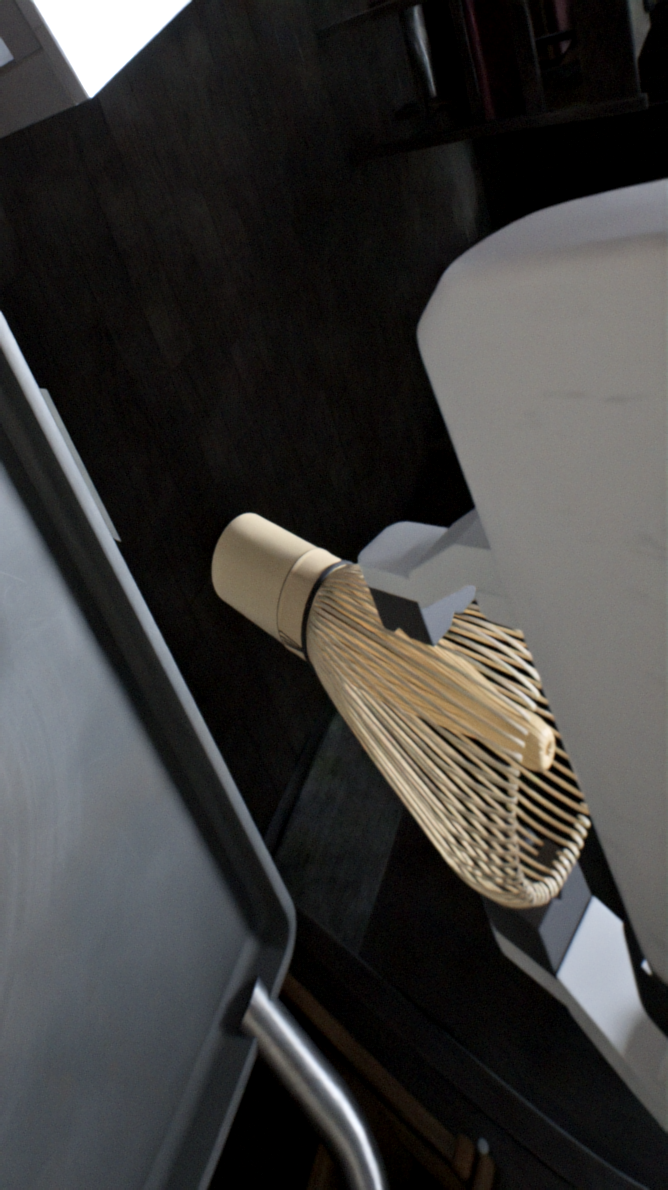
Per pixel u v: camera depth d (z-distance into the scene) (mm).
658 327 68
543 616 92
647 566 78
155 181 1375
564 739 97
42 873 245
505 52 1816
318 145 1869
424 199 2405
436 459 2317
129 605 262
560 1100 1075
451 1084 1094
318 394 1803
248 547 196
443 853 130
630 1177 977
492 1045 1154
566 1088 1083
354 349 1963
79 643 263
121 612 273
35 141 1157
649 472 74
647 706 83
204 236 1482
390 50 2255
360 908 1381
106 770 270
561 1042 1127
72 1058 251
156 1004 283
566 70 1927
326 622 162
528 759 132
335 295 1898
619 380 74
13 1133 232
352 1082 851
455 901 1331
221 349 1507
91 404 1221
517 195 3190
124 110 1320
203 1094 294
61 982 249
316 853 1495
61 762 254
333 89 1949
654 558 77
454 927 1300
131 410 1293
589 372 76
